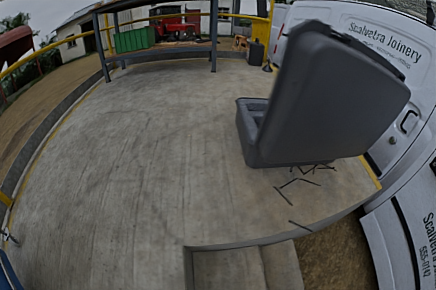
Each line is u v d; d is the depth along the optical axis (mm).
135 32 1064
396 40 332
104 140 661
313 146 342
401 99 193
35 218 281
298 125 279
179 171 560
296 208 452
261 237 387
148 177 531
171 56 1680
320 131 296
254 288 389
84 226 347
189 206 461
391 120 260
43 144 600
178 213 441
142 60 1650
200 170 568
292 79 222
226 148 656
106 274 253
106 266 272
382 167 574
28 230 224
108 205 426
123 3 781
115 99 980
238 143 681
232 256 496
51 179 444
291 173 563
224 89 1086
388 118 254
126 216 410
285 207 458
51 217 321
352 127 286
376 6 370
